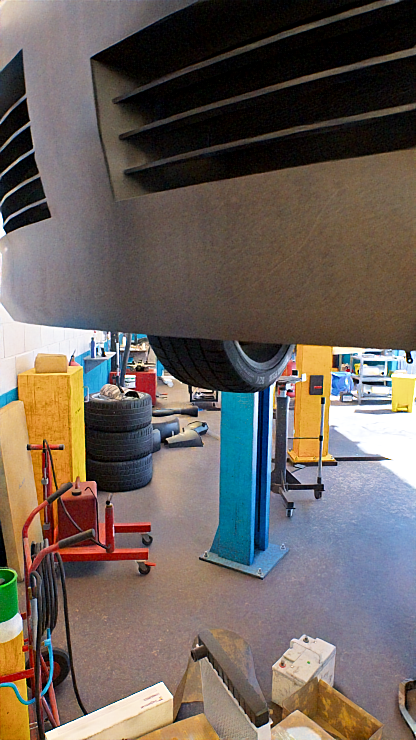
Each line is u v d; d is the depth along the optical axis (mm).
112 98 358
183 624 2551
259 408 3281
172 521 3809
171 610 2670
